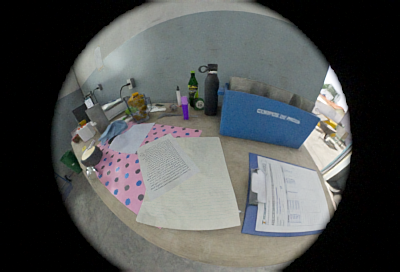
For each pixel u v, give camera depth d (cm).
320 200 10.2
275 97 20.7
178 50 38.7
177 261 39.2
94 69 48.8
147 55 42.1
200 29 27.6
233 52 33.9
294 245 6.0
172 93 61.8
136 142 30.3
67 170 67.9
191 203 15.6
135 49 38.1
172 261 38.7
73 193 54.5
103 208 61.5
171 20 23.9
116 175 19.6
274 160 23.3
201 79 50.2
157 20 23.2
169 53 40.6
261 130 27.0
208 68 29.6
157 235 11.0
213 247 9.9
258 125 26.1
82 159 16.5
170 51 39.5
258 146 28.9
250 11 13.6
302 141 23.7
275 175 19.5
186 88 56.8
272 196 15.5
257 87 20.8
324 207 8.2
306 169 18.9
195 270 33.3
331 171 62.6
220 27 25.0
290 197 14.2
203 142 30.5
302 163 21.5
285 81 33.8
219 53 36.3
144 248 43.4
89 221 40.6
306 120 18.3
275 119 22.7
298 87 31.8
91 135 34.2
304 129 20.5
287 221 10.4
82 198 57.5
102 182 16.9
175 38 33.0
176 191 18.2
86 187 72.7
